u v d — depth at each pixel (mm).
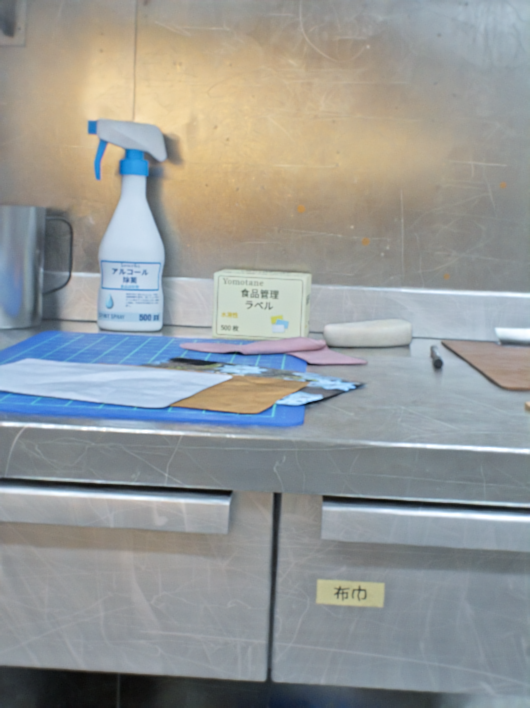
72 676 1406
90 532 751
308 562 747
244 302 1217
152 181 1313
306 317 1230
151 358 1018
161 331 1253
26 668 1408
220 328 1225
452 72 1279
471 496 706
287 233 1314
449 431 748
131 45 1292
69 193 1320
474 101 1283
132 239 1222
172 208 1317
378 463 706
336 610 751
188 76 1294
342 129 1294
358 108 1290
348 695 1392
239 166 1306
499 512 710
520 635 747
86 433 713
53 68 1300
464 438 726
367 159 1298
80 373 894
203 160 1307
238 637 757
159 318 1247
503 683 752
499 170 1292
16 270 1204
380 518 705
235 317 1221
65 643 763
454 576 743
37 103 1307
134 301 1229
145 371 914
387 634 751
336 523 707
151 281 1234
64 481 739
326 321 1307
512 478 704
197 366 973
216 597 753
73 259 1331
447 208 1301
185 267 1326
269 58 1287
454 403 860
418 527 705
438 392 910
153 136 1223
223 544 748
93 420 731
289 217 1312
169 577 753
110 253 1222
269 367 994
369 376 981
